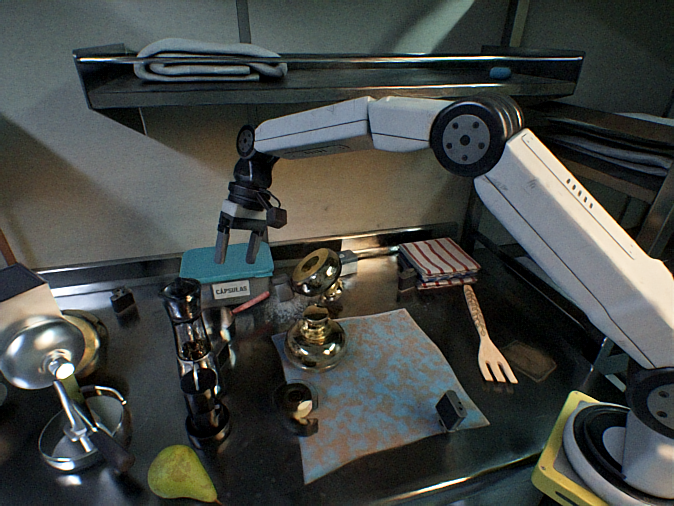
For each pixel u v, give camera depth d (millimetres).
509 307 862
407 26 820
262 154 587
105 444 508
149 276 927
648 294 331
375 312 841
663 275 363
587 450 434
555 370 702
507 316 835
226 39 747
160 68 561
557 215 347
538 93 645
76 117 747
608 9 917
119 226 873
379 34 814
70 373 473
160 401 633
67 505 494
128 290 827
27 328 466
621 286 339
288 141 517
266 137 546
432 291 912
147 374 682
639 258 368
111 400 601
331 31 788
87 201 829
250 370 693
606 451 435
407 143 413
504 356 731
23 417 604
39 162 769
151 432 585
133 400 634
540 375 691
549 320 887
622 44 973
